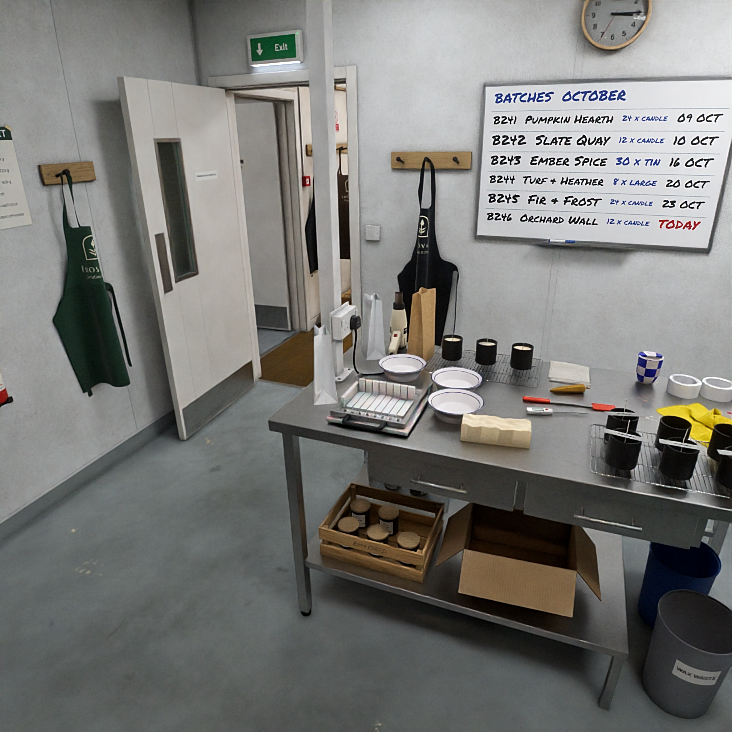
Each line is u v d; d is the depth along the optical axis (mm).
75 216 2576
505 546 1973
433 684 1771
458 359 2051
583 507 1406
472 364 2013
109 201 2754
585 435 1556
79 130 2522
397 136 2926
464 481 1518
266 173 4565
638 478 1353
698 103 2342
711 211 2484
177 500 2724
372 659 1864
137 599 2124
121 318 2944
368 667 1835
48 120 2366
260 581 2211
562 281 2889
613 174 2584
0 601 2108
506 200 2823
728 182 2427
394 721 1656
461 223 2978
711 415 1564
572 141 2597
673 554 2008
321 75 1564
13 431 2420
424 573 1831
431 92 2773
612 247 2672
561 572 1610
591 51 2437
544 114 2598
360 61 2846
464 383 1876
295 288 4947
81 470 2817
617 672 1592
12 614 2049
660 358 1847
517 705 1694
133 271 2979
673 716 1638
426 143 2883
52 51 2329
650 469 1389
